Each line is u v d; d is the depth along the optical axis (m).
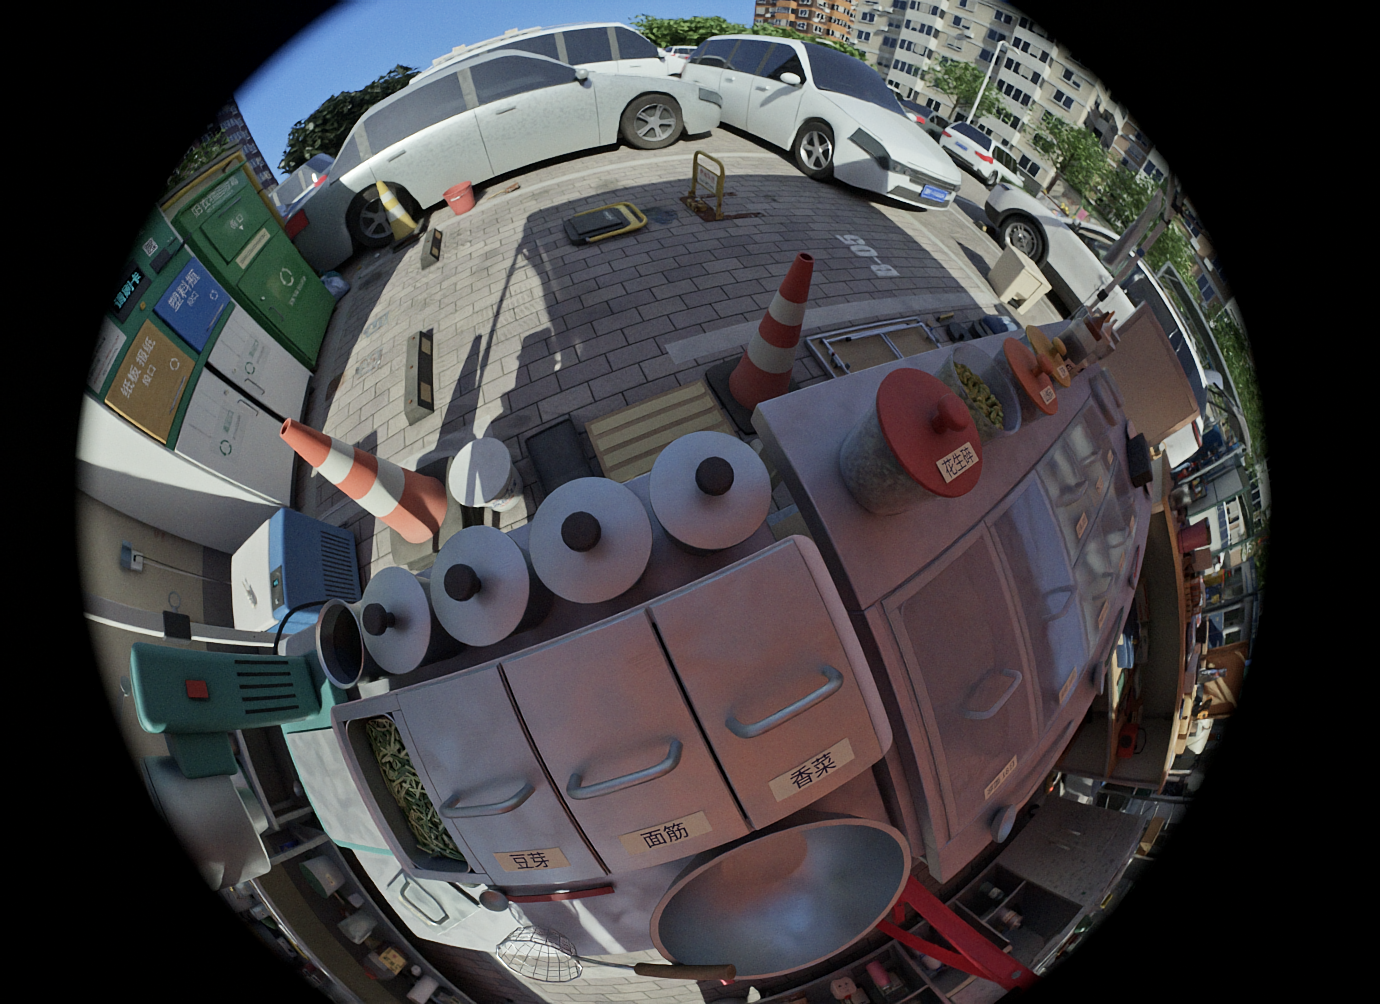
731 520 0.248
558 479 1.188
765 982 0.461
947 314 1.514
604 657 0.197
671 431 1.236
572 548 0.217
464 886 0.174
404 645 0.213
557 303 1.466
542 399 1.293
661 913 0.136
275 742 0.635
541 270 1.560
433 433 1.253
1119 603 0.226
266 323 0.855
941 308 1.583
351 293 1.683
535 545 0.241
